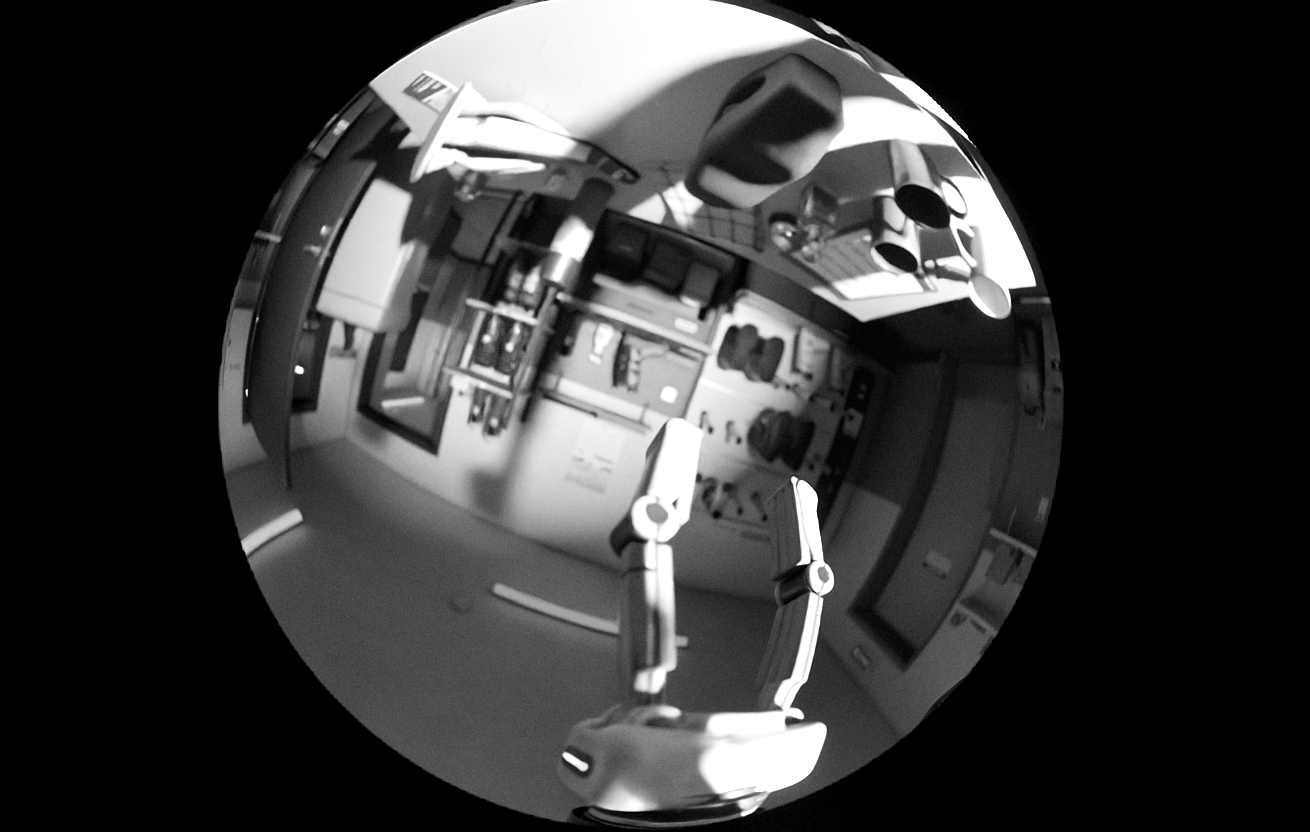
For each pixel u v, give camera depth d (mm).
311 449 1720
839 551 2433
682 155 459
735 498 2215
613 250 1924
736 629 2062
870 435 2565
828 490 2373
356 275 1191
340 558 1075
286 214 528
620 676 55
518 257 1946
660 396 2444
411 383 5103
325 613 627
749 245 644
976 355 1463
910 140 163
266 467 975
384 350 2693
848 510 2556
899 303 584
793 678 56
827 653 1780
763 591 2611
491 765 419
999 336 1016
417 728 405
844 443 2366
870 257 492
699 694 1290
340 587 888
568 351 2099
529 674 1132
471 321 2322
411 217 1255
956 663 434
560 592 1947
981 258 191
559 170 612
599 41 196
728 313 2281
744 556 2570
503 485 2429
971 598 755
